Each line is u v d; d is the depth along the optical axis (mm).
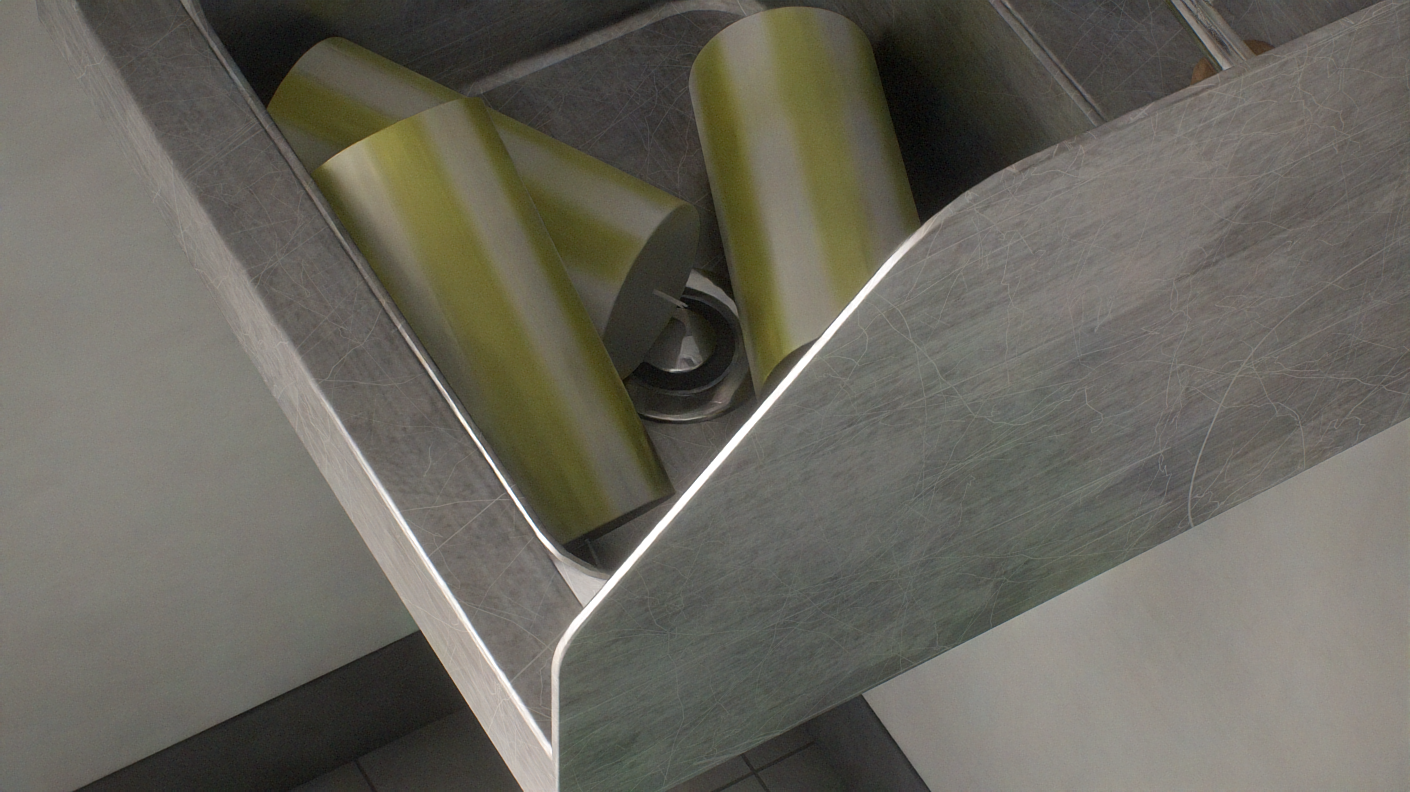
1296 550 1425
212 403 1709
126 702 1863
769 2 1393
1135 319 1033
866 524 1037
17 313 1578
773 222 1248
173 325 1647
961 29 1262
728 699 1072
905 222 1254
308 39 1301
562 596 1078
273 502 1800
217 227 1161
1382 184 1056
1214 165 991
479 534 1091
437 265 1175
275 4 1279
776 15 1300
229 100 1195
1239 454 1140
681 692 1052
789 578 1036
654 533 978
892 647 1106
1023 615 1706
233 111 1192
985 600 1117
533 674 1061
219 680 1897
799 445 981
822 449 990
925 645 1118
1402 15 986
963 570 1093
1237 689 1526
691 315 1301
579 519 1169
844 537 1035
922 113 1314
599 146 1352
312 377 1126
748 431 962
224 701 1915
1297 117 997
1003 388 1021
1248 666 1507
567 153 1262
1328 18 1180
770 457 977
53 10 1253
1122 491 1113
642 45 1385
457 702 2047
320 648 1928
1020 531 1095
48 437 1657
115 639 1813
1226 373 1092
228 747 1947
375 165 1178
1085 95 1210
